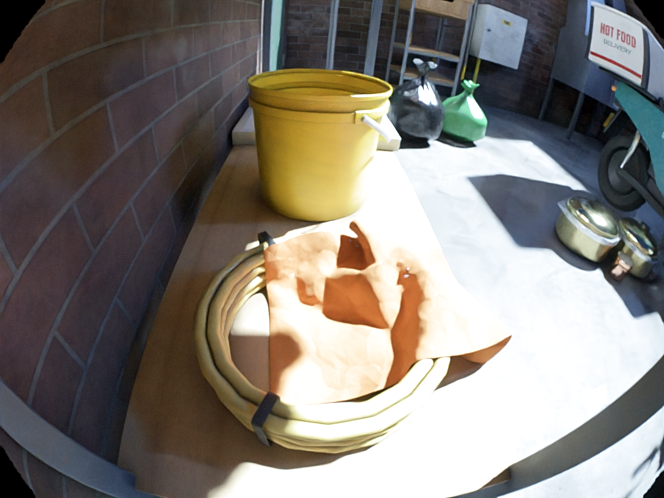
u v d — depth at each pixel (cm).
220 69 72.9
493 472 29.6
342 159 55.2
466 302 39.8
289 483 28.4
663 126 78.8
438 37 234.7
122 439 28.1
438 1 174.2
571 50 215.2
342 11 227.0
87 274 28.5
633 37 68.9
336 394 36.9
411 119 150.9
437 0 173.7
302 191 58.8
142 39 32.2
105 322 31.9
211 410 33.7
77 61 20.1
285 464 30.0
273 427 26.6
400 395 30.0
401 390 30.3
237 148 89.1
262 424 25.9
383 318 42.4
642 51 67.5
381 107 53.3
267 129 52.8
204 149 69.6
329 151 53.2
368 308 43.5
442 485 28.8
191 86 55.4
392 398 29.6
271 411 28.2
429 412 36.1
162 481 25.6
